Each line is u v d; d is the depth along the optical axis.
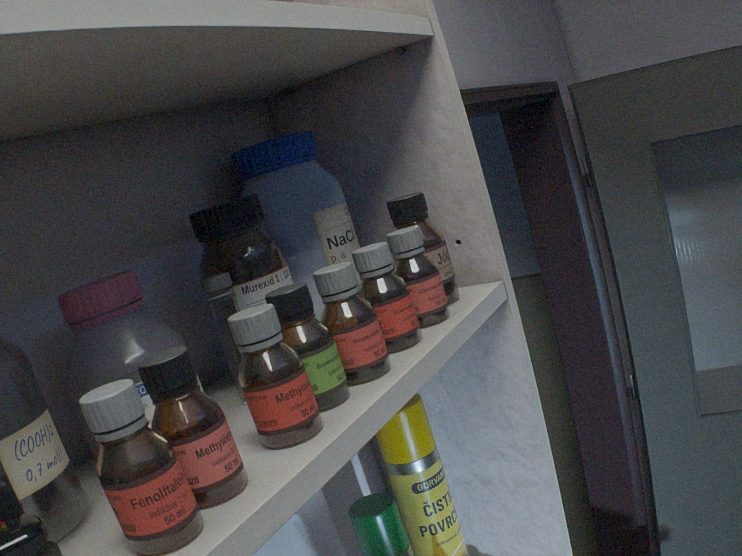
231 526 0.297
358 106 0.636
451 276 0.587
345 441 0.377
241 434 0.416
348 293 0.442
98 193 0.491
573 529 2.541
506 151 2.216
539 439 0.655
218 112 0.620
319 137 0.666
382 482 0.765
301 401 0.373
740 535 1.834
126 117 0.513
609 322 1.865
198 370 0.555
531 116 1.776
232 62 0.441
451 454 0.711
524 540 0.702
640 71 1.622
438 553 0.628
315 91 0.652
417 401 0.611
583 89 1.680
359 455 0.734
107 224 0.495
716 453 1.802
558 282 1.887
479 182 0.607
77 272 0.465
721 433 1.780
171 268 0.546
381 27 0.493
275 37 0.405
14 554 0.247
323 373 0.411
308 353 0.407
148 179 0.537
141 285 0.516
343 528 0.688
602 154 1.712
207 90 0.520
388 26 0.503
